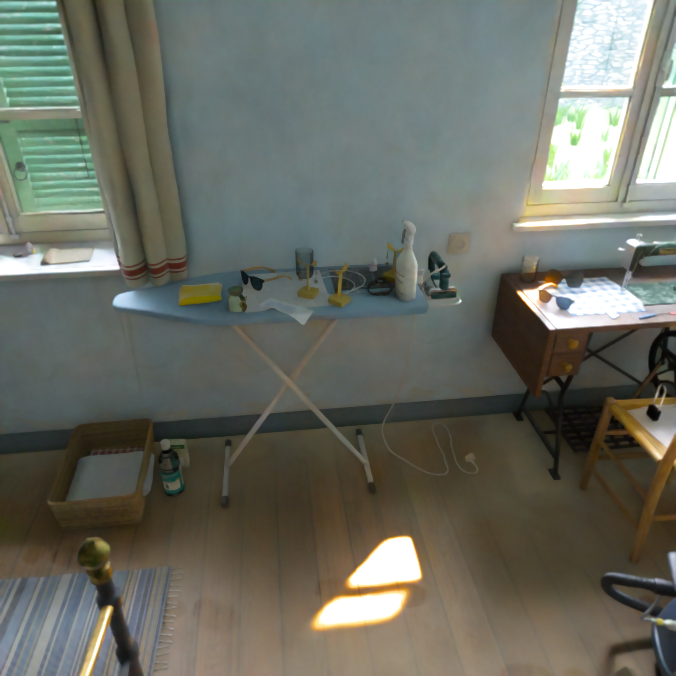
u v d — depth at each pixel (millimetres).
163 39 1759
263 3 1743
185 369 2396
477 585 1943
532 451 2518
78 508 2153
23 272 2063
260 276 2077
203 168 1977
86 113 1824
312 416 2606
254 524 2168
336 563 2019
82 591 1915
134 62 1668
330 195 2085
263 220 2102
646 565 2012
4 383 2320
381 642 1771
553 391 2721
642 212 2346
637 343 2638
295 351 2420
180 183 1994
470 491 2315
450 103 1970
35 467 2428
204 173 1987
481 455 2497
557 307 2084
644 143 2198
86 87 1655
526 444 2558
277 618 1839
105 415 2465
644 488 2328
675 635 1584
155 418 2509
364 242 2200
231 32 1773
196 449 2527
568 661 1719
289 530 2144
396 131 1996
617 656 1732
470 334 2490
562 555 2048
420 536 2121
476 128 2026
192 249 2125
